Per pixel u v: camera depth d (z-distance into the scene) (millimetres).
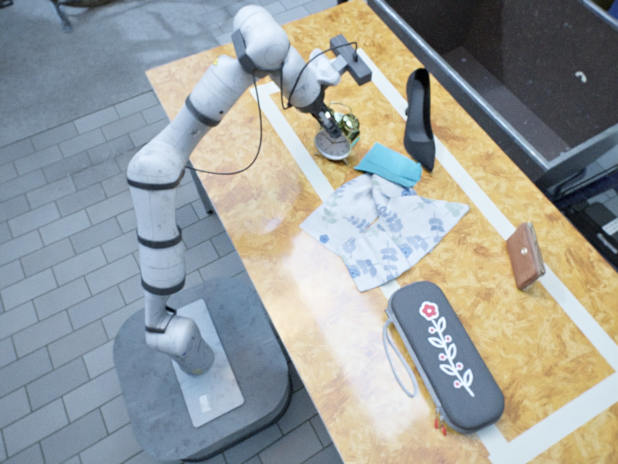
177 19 2455
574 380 843
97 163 1994
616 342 878
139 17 2459
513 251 937
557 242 981
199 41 2374
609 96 1510
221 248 1800
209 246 1804
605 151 1554
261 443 1464
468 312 904
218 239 1819
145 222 829
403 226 973
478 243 978
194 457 1313
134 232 1831
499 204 1027
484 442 791
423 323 836
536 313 904
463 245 976
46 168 1978
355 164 1077
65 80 2227
